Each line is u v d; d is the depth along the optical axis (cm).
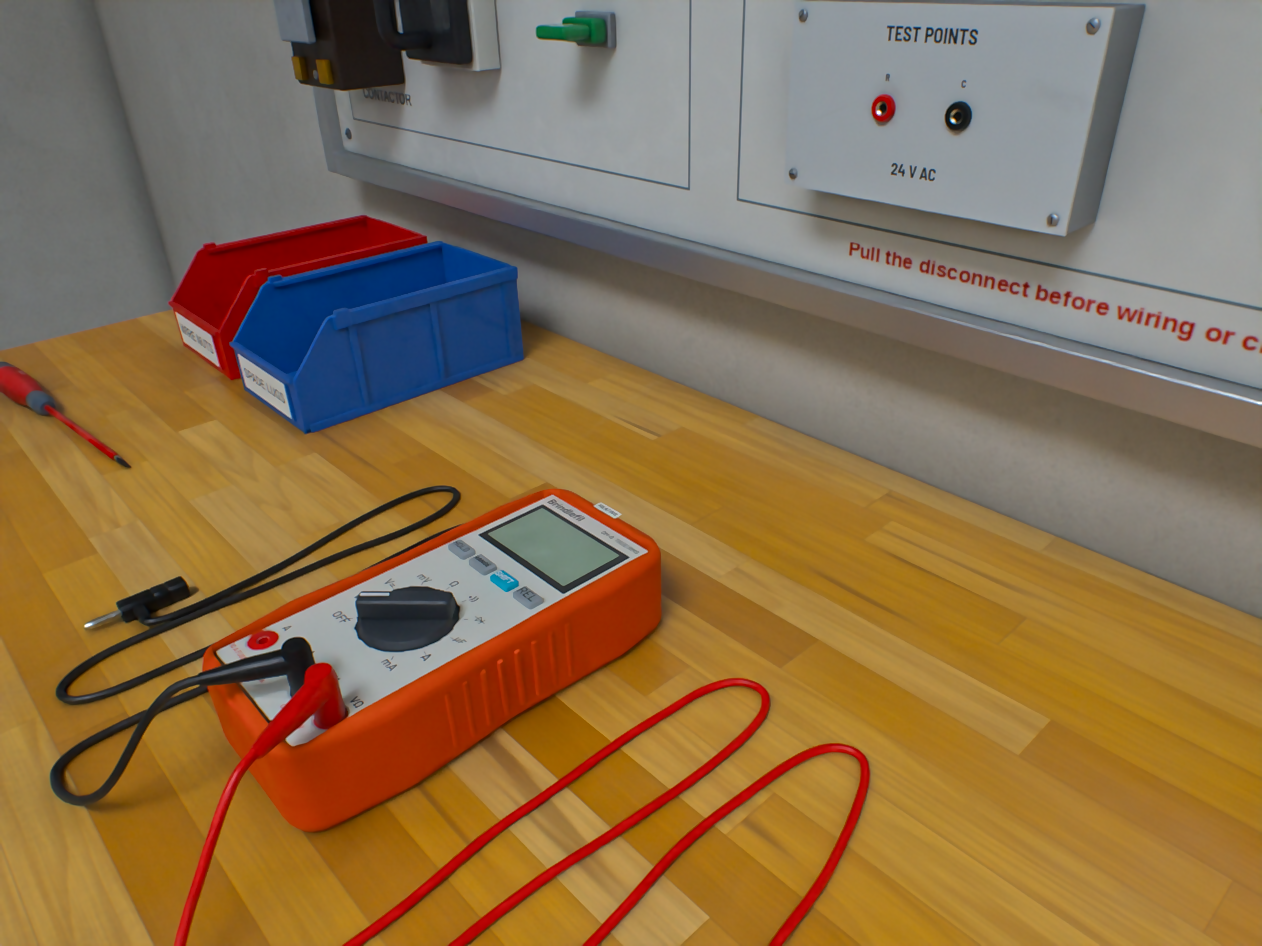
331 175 99.2
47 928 30.8
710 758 36.6
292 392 61.3
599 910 30.9
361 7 71.4
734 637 43.0
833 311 50.6
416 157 79.2
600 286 71.7
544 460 58.5
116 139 145.5
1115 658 41.2
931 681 40.2
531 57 63.3
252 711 33.1
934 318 46.1
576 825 34.0
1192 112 35.7
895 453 56.2
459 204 74.7
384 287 73.7
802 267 52.6
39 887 32.2
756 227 54.0
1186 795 34.5
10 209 139.3
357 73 73.0
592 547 42.2
